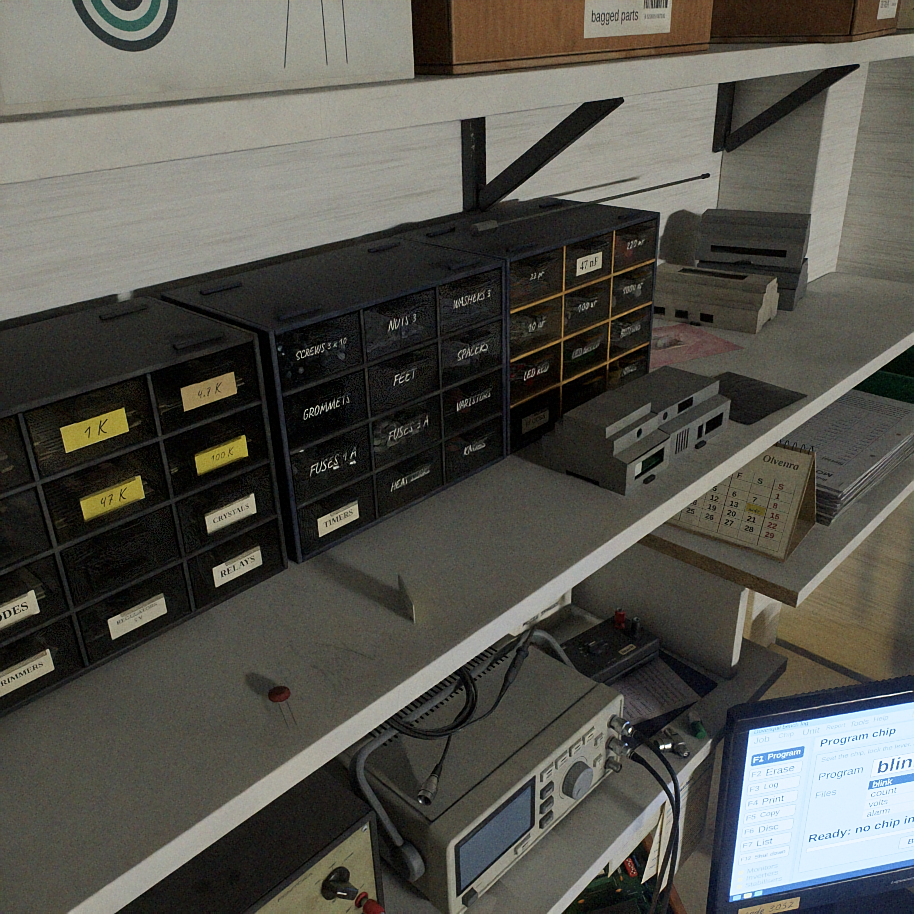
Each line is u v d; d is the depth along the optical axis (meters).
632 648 1.001
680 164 1.265
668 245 1.305
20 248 0.653
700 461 0.820
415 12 0.469
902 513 1.463
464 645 0.597
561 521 0.731
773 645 1.689
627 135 1.154
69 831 0.464
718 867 0.973
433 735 0.776
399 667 0.573
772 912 1.017
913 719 0.942
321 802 0.672
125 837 0.459
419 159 0.908
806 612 1.656
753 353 1.071
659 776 0.823
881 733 0.941
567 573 0.669
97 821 0.469
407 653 0.585
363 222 0.879
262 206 0.790
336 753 0.532
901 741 0.952
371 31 0.428
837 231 1.363
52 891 0.432
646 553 1.022
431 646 0.591
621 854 0.897
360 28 0.423
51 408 0.566
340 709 0.540
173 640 0.605
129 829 0.464
